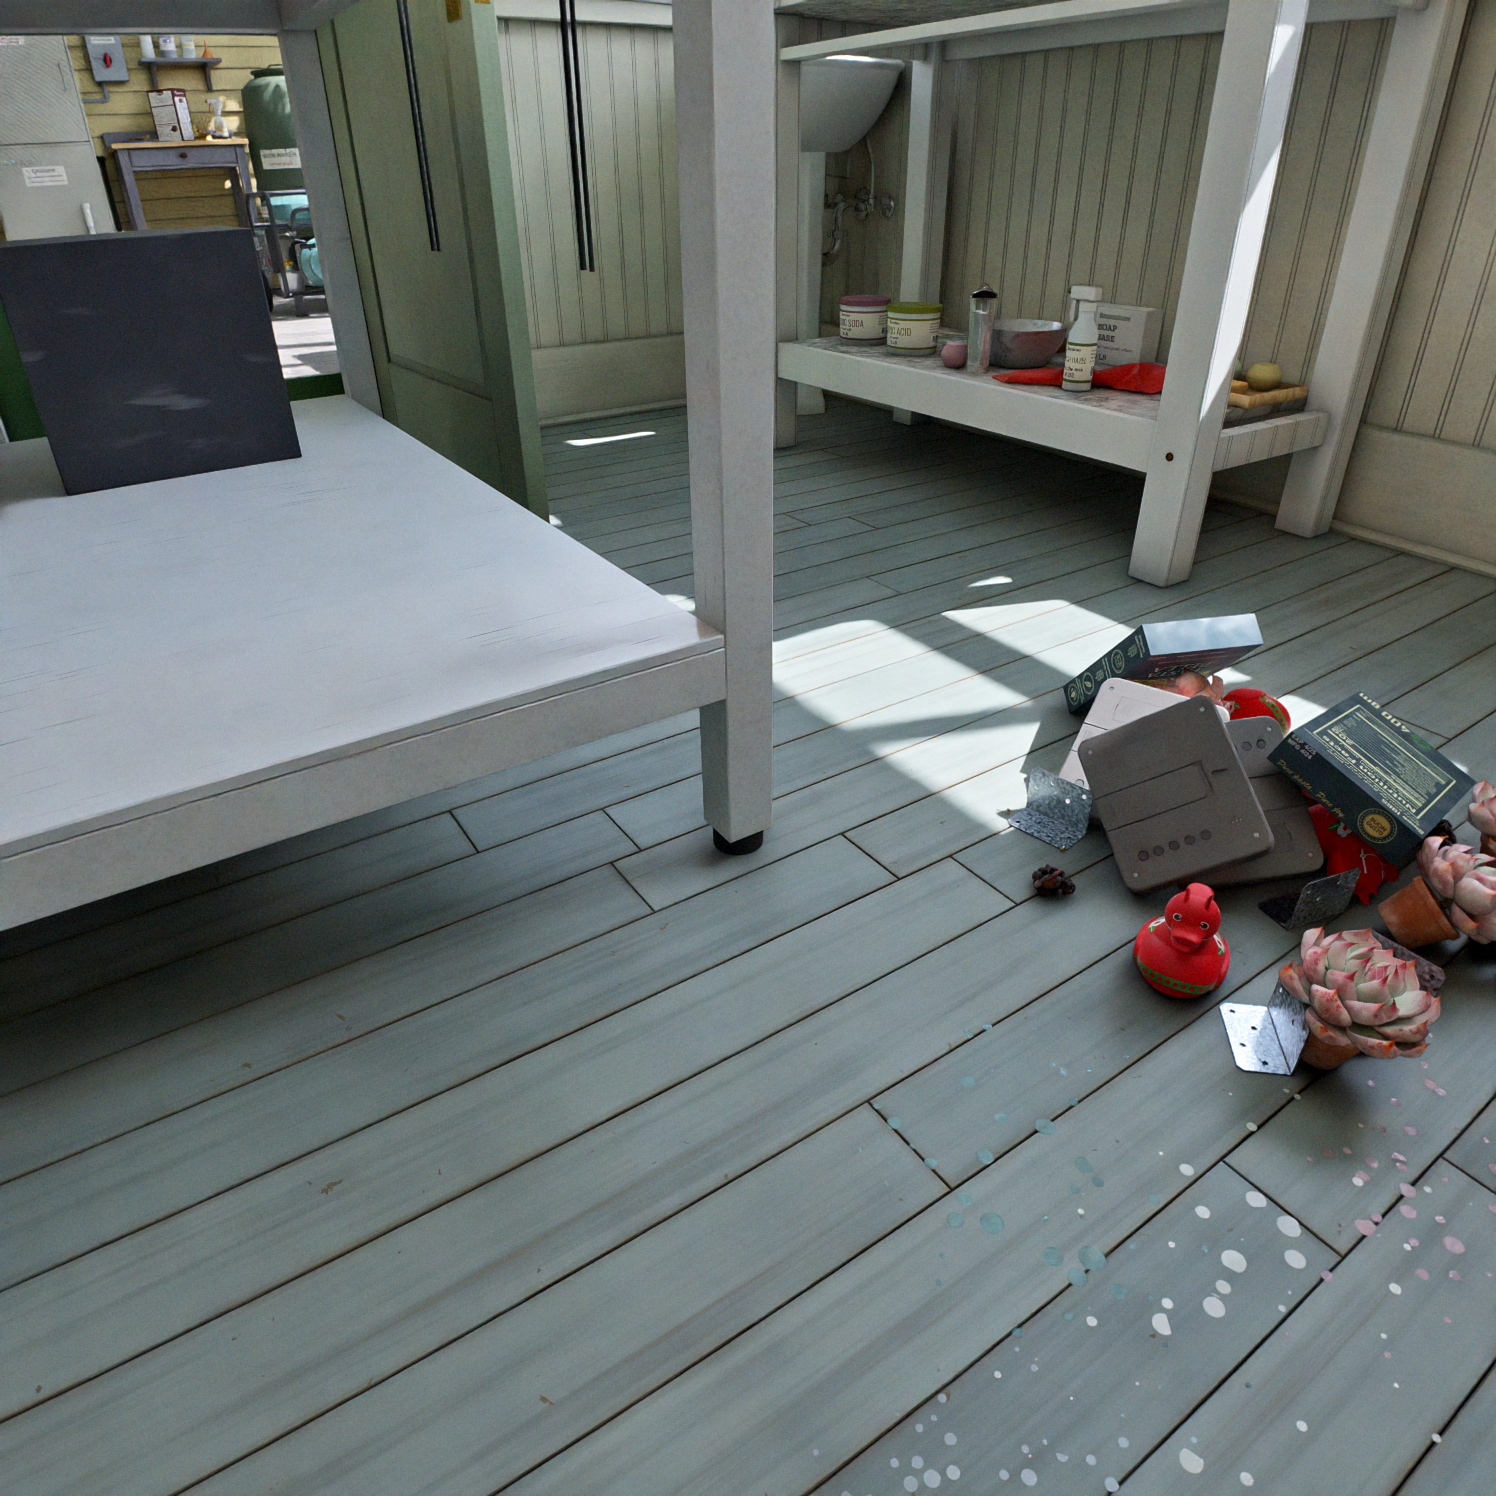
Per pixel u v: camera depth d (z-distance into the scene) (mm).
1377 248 1470
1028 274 2169
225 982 792
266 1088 698
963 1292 563
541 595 885
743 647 821
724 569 776
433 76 1526
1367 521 1698
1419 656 1291
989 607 1448
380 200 1895
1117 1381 517
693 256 680
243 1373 525
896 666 1281
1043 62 1971
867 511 1859
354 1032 744
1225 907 856
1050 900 870
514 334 1597
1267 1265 571
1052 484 2008
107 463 1221
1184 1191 620
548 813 999
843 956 812
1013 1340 538
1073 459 2178
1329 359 1583
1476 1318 536
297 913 867
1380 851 805
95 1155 647
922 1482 477
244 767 634
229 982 792
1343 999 651
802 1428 501
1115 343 1861
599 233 2420
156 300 1176
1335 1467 475
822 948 821
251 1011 764
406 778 699
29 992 781
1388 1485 466
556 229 2358
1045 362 1840
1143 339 1817
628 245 2474
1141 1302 555
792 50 1844
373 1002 772
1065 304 2112
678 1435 499
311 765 654
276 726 681
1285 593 1487
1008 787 1029
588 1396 516
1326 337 1576
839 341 2160
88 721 692
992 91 2096
